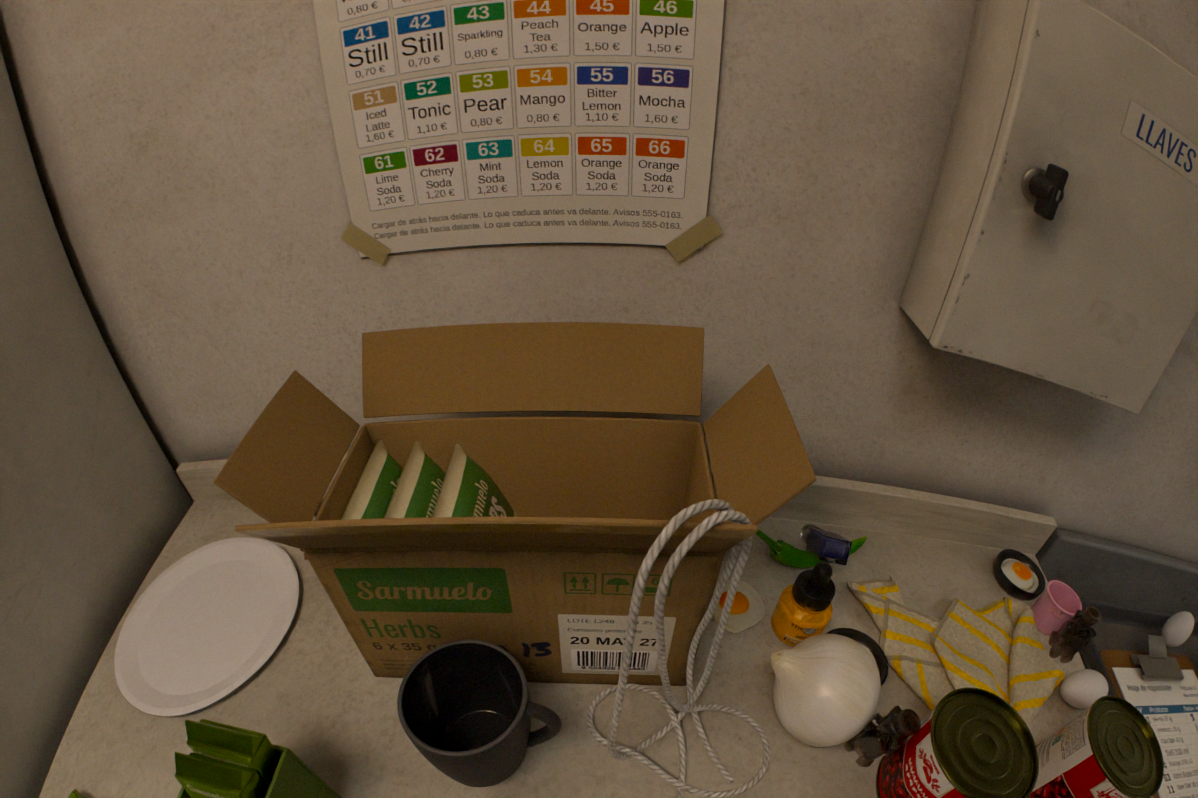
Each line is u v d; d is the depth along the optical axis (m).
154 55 0.194
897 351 0.436
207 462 0.569
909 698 0.466
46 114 0.194
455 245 0.389
